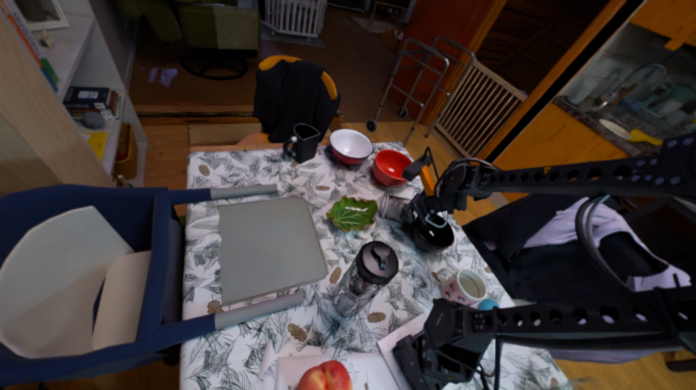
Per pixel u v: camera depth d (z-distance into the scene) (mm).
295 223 676
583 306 251
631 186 246
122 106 1245
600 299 239
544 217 962
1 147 570
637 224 2169
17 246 434
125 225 623
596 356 914
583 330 244
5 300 396
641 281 780
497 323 349
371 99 2911
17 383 331
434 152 2513
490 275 730
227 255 573
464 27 2151
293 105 1188
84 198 523
